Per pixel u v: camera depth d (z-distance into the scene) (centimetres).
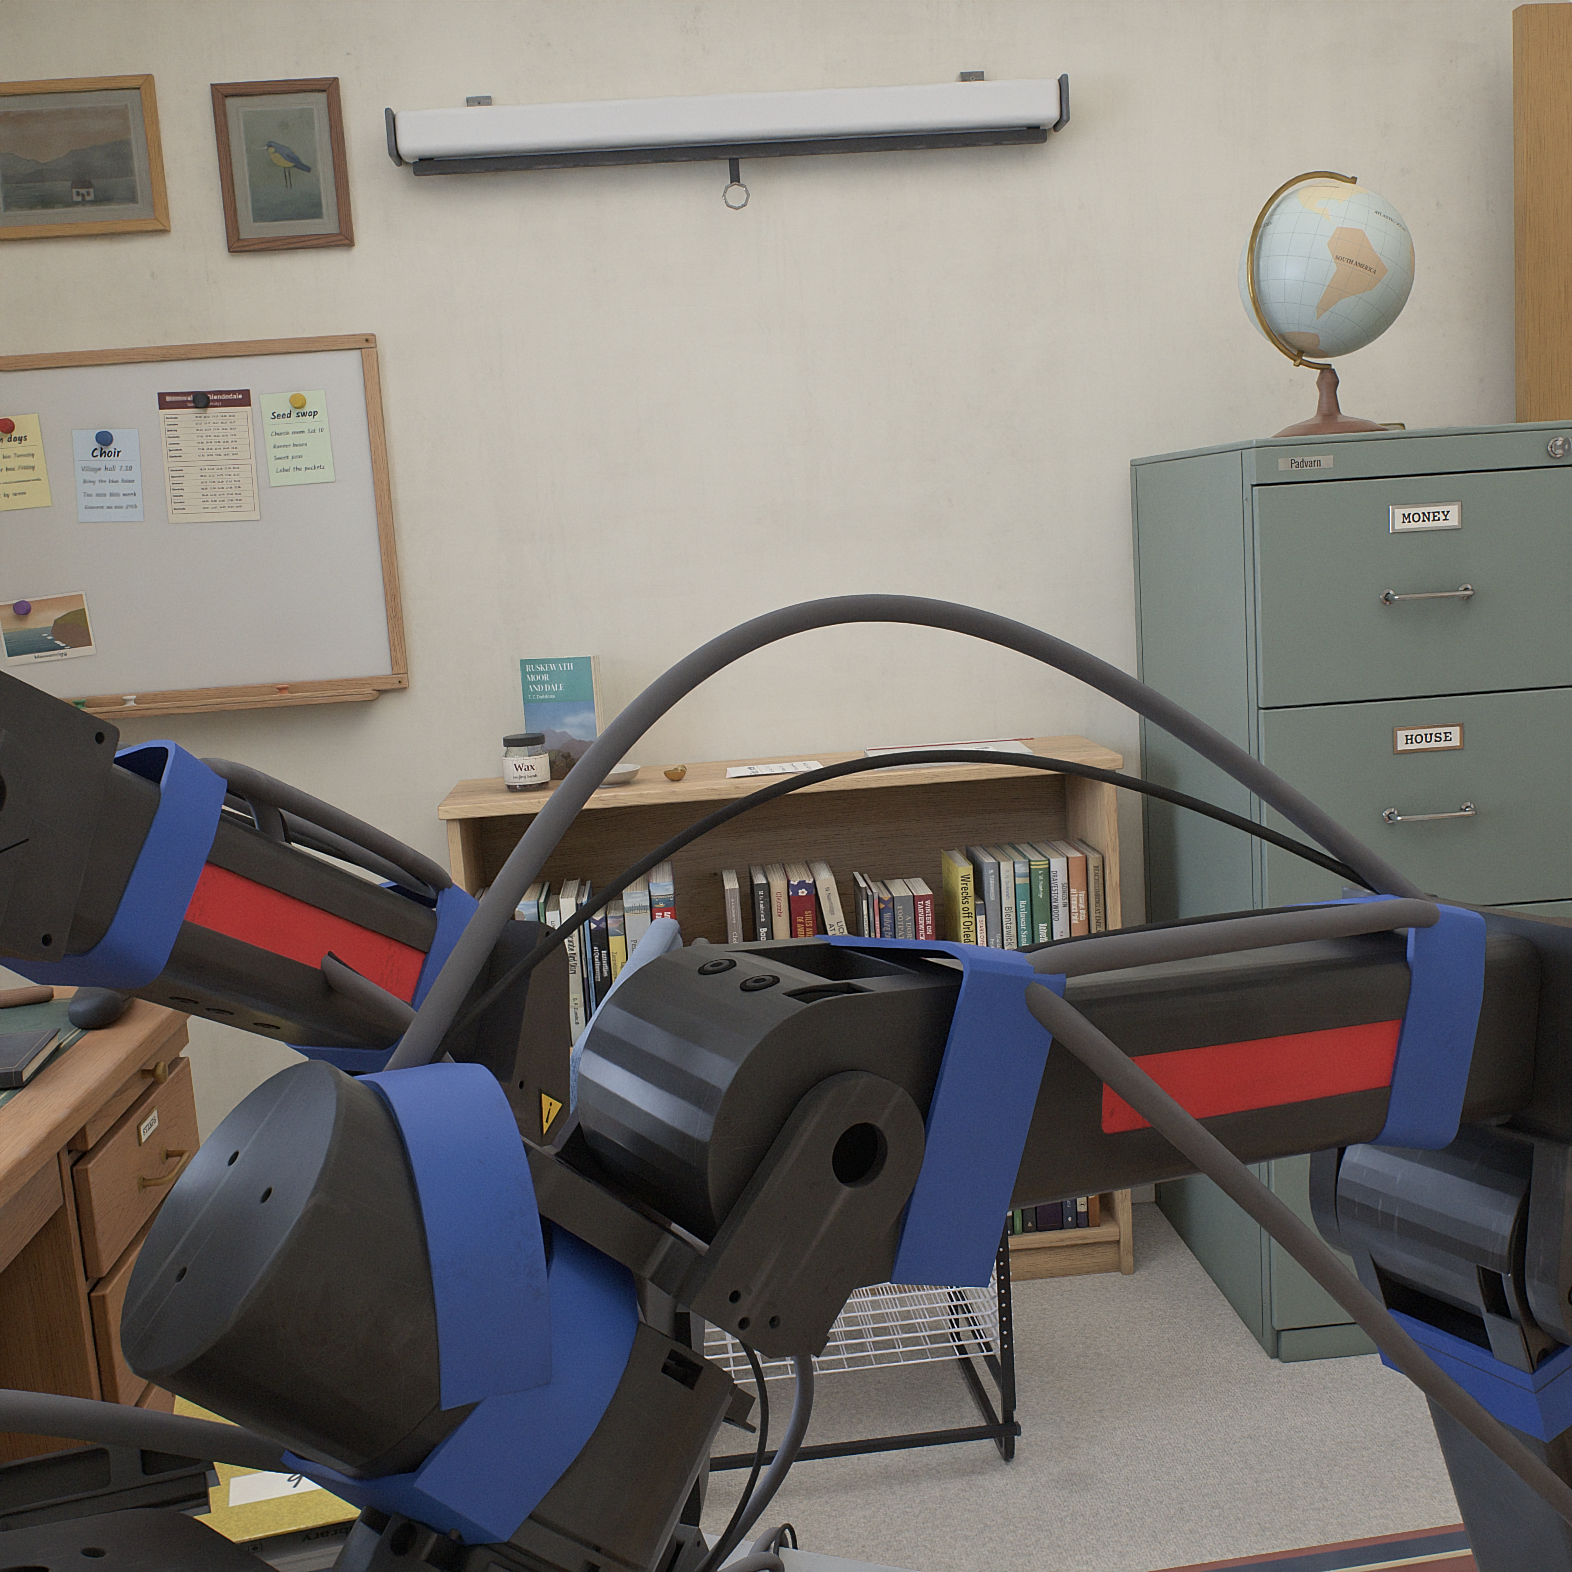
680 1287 32.1
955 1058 34.4
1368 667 234.9
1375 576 233.1
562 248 281.0
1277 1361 250.0
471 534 286.5
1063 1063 37.2
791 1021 33.0
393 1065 35.3
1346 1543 204.6
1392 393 294.0
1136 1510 215.1
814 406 287.5
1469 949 44.0
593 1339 31.9
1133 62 283.1
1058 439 291.1
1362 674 235.0
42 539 280.4
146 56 272.2
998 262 286.2
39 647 282.7
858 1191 33.4
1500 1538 52.7
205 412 279.2
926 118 273.9
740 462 287.9
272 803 48.8
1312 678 234.5
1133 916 304.1
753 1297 32.4
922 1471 227.3
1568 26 270.8
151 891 44.1
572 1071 118.7
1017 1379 250.0
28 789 39.4
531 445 285.1
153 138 272.3
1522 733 237.8
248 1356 28.5
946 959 40.6
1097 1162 38.0
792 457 288.4
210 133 274.5
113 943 43.1
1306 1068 41.4
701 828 40.2
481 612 288.5
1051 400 290.1
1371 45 285.4
